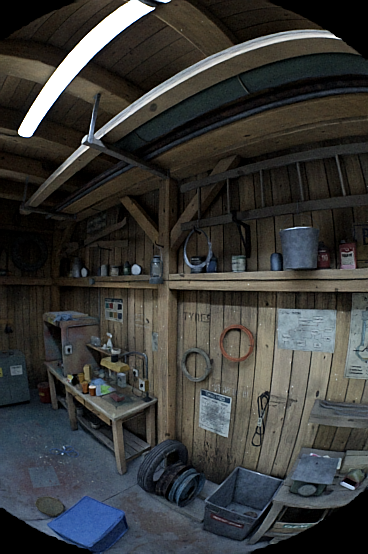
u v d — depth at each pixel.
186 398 2.113
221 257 1.928
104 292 3.110
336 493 0.659
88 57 0.871
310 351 1.410
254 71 0.775
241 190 1.811
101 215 3.251
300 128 1.277
